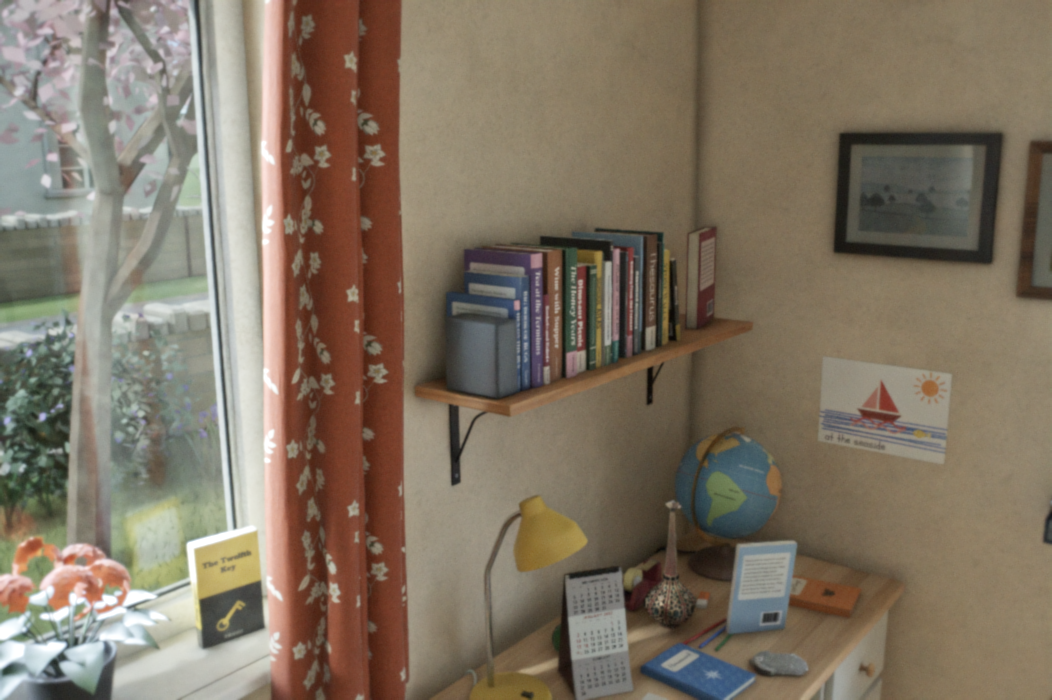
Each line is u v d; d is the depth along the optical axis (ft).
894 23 6.764
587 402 7.094
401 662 5.137
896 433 7.264
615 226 7.094
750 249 7.759
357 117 4.465
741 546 6.395
